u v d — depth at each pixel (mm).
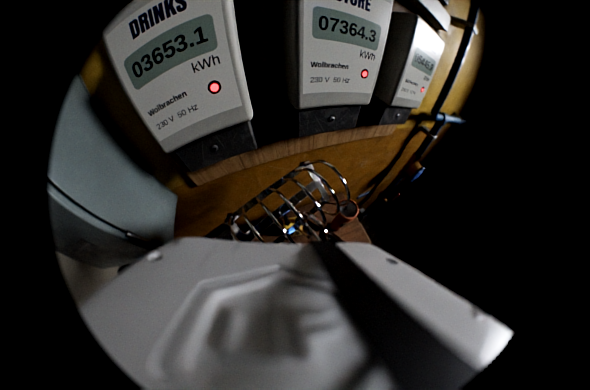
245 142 162
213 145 143
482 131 453
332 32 72
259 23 72
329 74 112
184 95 75
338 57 97
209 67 68
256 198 159
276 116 189
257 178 312
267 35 88
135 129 94
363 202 913
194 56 54
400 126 340
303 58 91
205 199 291
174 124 89
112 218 63
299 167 198
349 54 95
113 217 65
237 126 139
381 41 81
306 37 74
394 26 76
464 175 804
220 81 83
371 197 898
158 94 59
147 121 68
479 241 462
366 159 432
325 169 390
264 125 194
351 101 151
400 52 100
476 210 667
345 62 103
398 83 139
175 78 59
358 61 103
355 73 117
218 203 325
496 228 402
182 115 88
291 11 51
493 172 452
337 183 496
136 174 121
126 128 81
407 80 133
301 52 86
